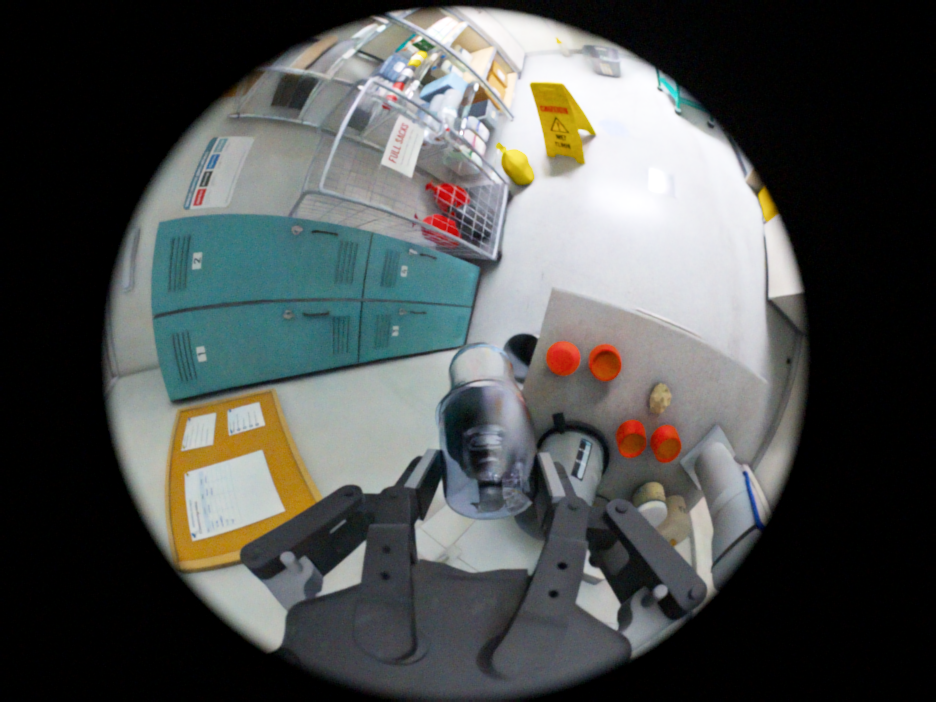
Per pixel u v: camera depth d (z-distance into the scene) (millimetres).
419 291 1036
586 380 379
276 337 566
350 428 544
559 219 1050
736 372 152
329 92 343
